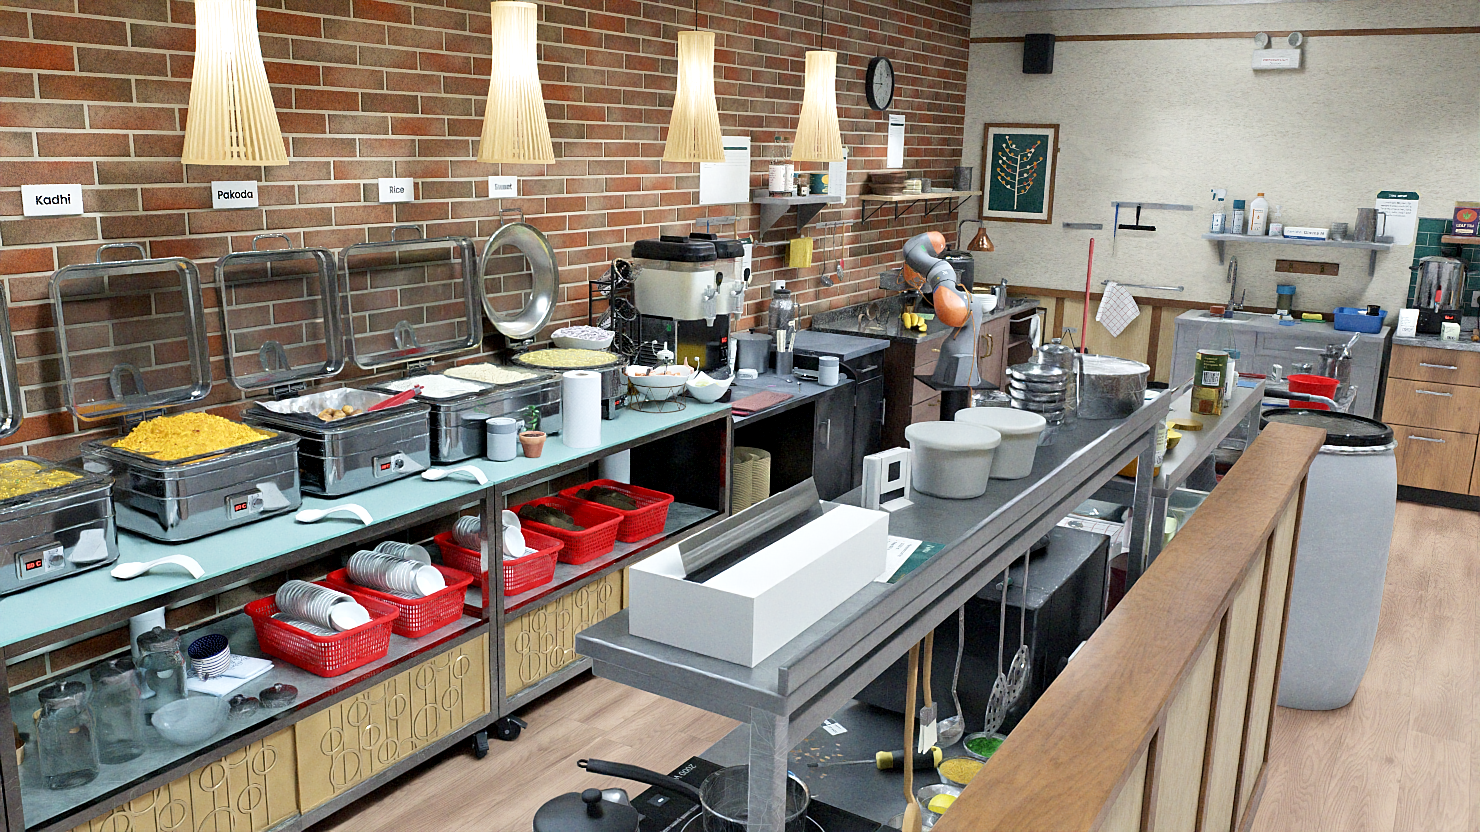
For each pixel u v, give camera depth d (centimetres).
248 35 274.2
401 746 331.3
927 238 599.6
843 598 118.6
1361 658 400.5
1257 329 680.6
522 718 385.5
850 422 553.9
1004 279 739.1
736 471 486.5
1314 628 394.2
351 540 304.3
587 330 459.2
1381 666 441.4
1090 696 166.6
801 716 106.3
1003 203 795.1
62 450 308.0
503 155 355.6
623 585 413.2
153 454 293.5
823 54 511.8
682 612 106.2
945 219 796.0
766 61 575.7
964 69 788.3
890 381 631.1
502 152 354.8
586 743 370.7
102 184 307.6
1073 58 756.3
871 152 686.8
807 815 164.0
